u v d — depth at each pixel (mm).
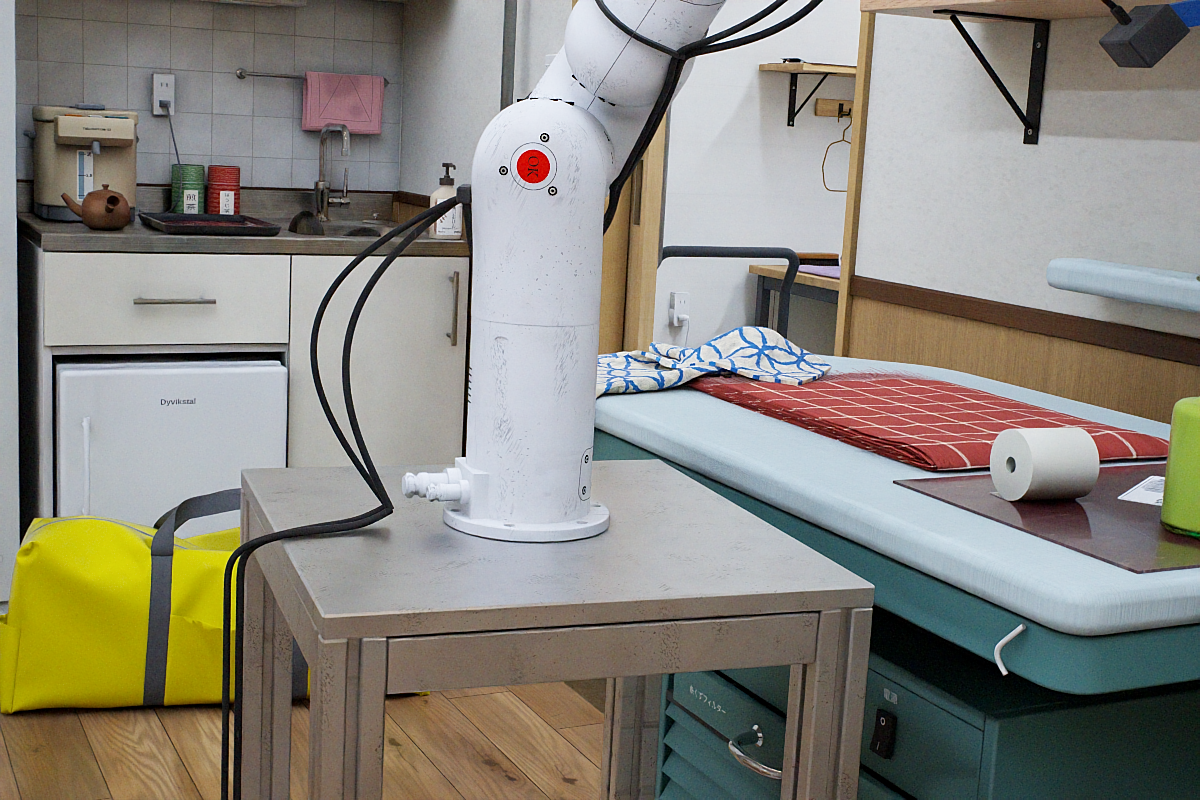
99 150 3417
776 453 1380
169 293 3294
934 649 1344
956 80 2079
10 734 2805
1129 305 1815
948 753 1239
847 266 2290
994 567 1067
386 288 3503
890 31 2203
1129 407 1819
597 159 1108
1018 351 1986
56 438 3276
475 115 3595
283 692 1319
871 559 1202
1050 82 1921
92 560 2892
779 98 4536
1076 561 1072
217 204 3774
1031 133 1947
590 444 1169
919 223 2157
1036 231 1950
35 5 3610
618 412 1566
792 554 1138
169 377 3289
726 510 1260
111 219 3301
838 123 4640
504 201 1104
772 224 4600
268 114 3889
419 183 3942
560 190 1098
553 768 2787
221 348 3382
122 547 2929
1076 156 1885
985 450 1366
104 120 3404
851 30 4603
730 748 1432
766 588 1050
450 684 981
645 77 1101
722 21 4410
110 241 3222
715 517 1235
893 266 2212
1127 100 1809
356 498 1233
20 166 3657
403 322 3535
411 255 3603
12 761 2693
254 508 1234
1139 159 1795
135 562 2907
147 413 3282
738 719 1502
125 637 2880
